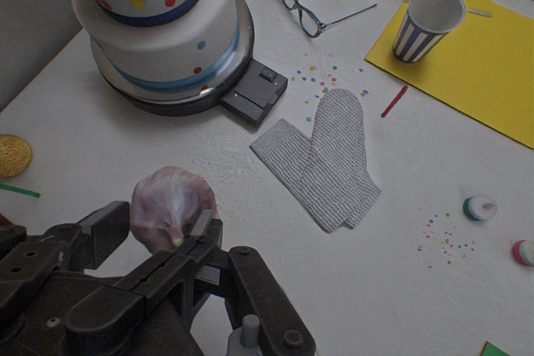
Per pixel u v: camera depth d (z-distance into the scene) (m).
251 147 0.486
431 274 0.439
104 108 0.514
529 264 0.427
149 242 0.172
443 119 0.496
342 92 0.502
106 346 0.068
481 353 0.412
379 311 0.429
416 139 0.488
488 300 0.430
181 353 0.072
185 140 0.497
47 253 0.097
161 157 0.491
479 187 0.468
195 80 0.447
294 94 0.512
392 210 0.462
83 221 0.135
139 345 0.073
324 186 0.458
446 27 0.466
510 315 0.425
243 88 0.480
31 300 0.084
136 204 0.171
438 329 0.422
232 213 0.466
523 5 0.542
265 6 0.555
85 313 0.070
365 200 0.456
